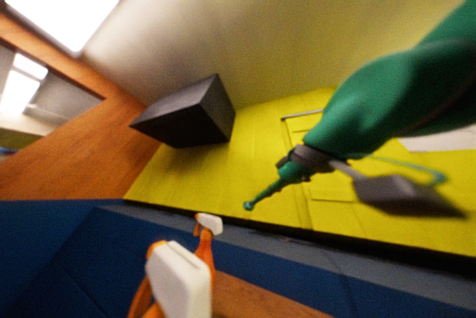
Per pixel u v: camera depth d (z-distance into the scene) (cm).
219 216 53.4
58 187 60.4
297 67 67.9
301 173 13.2
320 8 46.3
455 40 5.4
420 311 18.1
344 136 9.0
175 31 56.1
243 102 96.8
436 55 5.3
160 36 58.3
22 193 51.7
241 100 94.9
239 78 76.8
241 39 57.3
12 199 49.6
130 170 91.9
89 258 48.2
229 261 30.6
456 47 5.2
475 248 24.2
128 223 52.3
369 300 20.1
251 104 98.4
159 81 83.2
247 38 56.8
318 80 74.4
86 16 50.0
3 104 277.3
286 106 81.7
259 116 86.3
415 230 28.4
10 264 48.2
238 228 47.6
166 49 63.6
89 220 64.6
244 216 46.9
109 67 75.7
